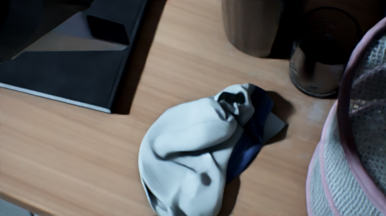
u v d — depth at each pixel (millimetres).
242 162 599
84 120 616
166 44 643
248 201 587
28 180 595
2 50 249
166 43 644
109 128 613
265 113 608
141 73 632
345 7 657
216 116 582
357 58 459
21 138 610
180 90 626
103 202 588
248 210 584
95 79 619
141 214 583
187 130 594
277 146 605
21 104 622
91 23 426
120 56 627
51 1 338
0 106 621
